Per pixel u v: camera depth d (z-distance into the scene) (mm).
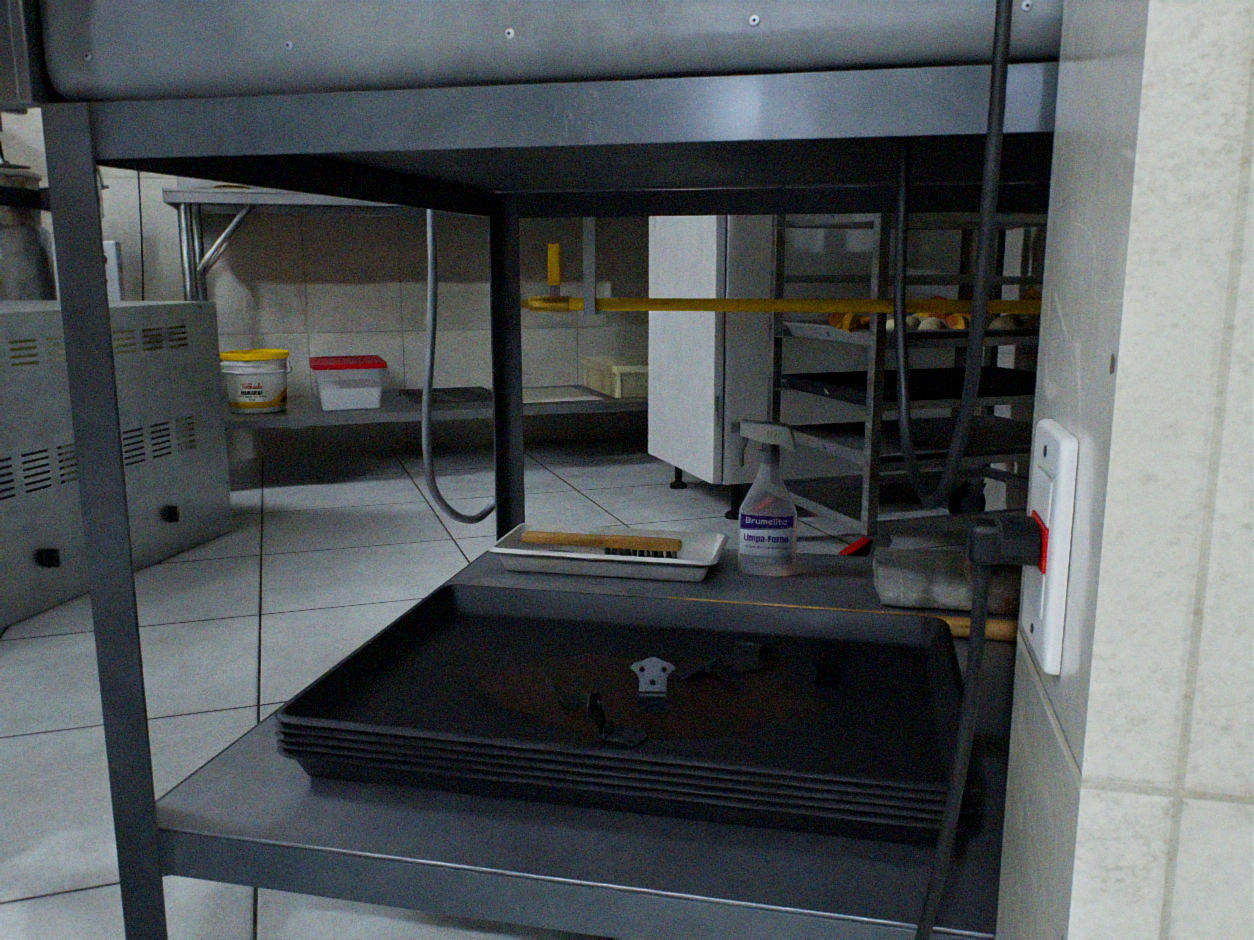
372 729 908
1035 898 561
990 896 774
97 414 804
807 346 2733
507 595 1296
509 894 806
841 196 1590
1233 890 458
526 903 804
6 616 1951
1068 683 500
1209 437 427
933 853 831
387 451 3815
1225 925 462
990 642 1297
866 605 1439
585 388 3855
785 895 776
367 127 718
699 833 861
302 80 722
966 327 2194
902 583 1429
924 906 593
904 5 623
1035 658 590
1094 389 470
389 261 3715
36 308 2133
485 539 2580
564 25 669
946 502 2972
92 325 791
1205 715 447
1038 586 539
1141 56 412
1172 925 467
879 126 645
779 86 654
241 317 3593
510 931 1058
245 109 736
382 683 1084
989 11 613
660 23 655
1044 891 537
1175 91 407
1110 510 440
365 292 3708
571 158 1164
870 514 2117
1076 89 539
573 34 668
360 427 3786
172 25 728
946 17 619
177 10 725
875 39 632
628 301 1717
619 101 678
